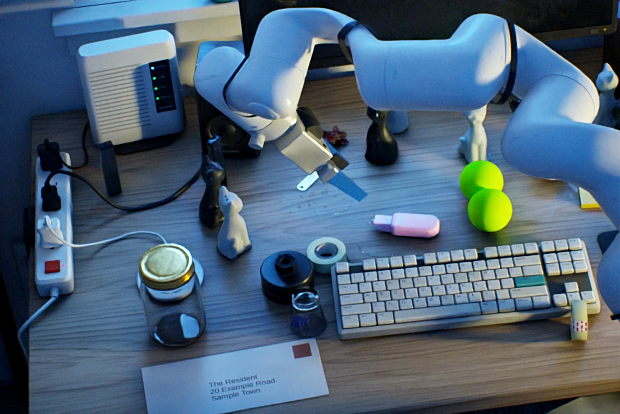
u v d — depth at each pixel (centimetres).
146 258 233.9
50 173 254.0
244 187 262.9
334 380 234.0
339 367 235.6
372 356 236.6
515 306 238.9
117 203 262.3
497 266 243.1
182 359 238.6
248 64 217.1
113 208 261.6
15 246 298.0
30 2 265.7
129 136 269.6
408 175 262.3
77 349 241.3
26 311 311.7
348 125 271.6
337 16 214.0
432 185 260.4
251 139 227.1
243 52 261.6
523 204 256.1
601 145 198.8
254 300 245.8
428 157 265.0
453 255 245.1
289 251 247.3
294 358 237.1
